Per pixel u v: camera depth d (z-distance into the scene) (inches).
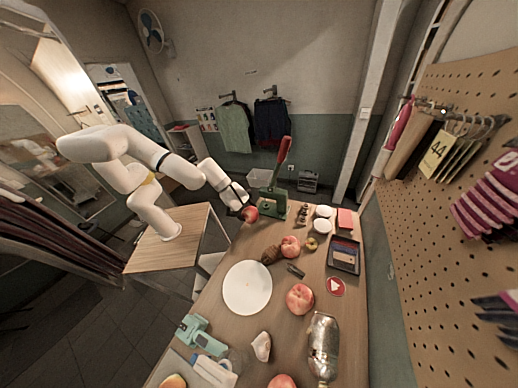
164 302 47.40
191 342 14.46
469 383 5.38
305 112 63.89
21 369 35.67
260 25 48.59
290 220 29.36
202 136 99.08
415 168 12.32
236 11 47.90
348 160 58.10
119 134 14.18
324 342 12.63
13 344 40.03
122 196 78.23
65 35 46.61
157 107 86.96
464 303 5.99
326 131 65.62
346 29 40.88
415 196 11.73
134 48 67.25
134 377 32.13
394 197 15.34
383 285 14.65
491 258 5.41
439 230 8.51
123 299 48.62
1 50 38.65
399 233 13.09
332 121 61.78
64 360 35.68
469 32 8.62
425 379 6.82
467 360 5.50
